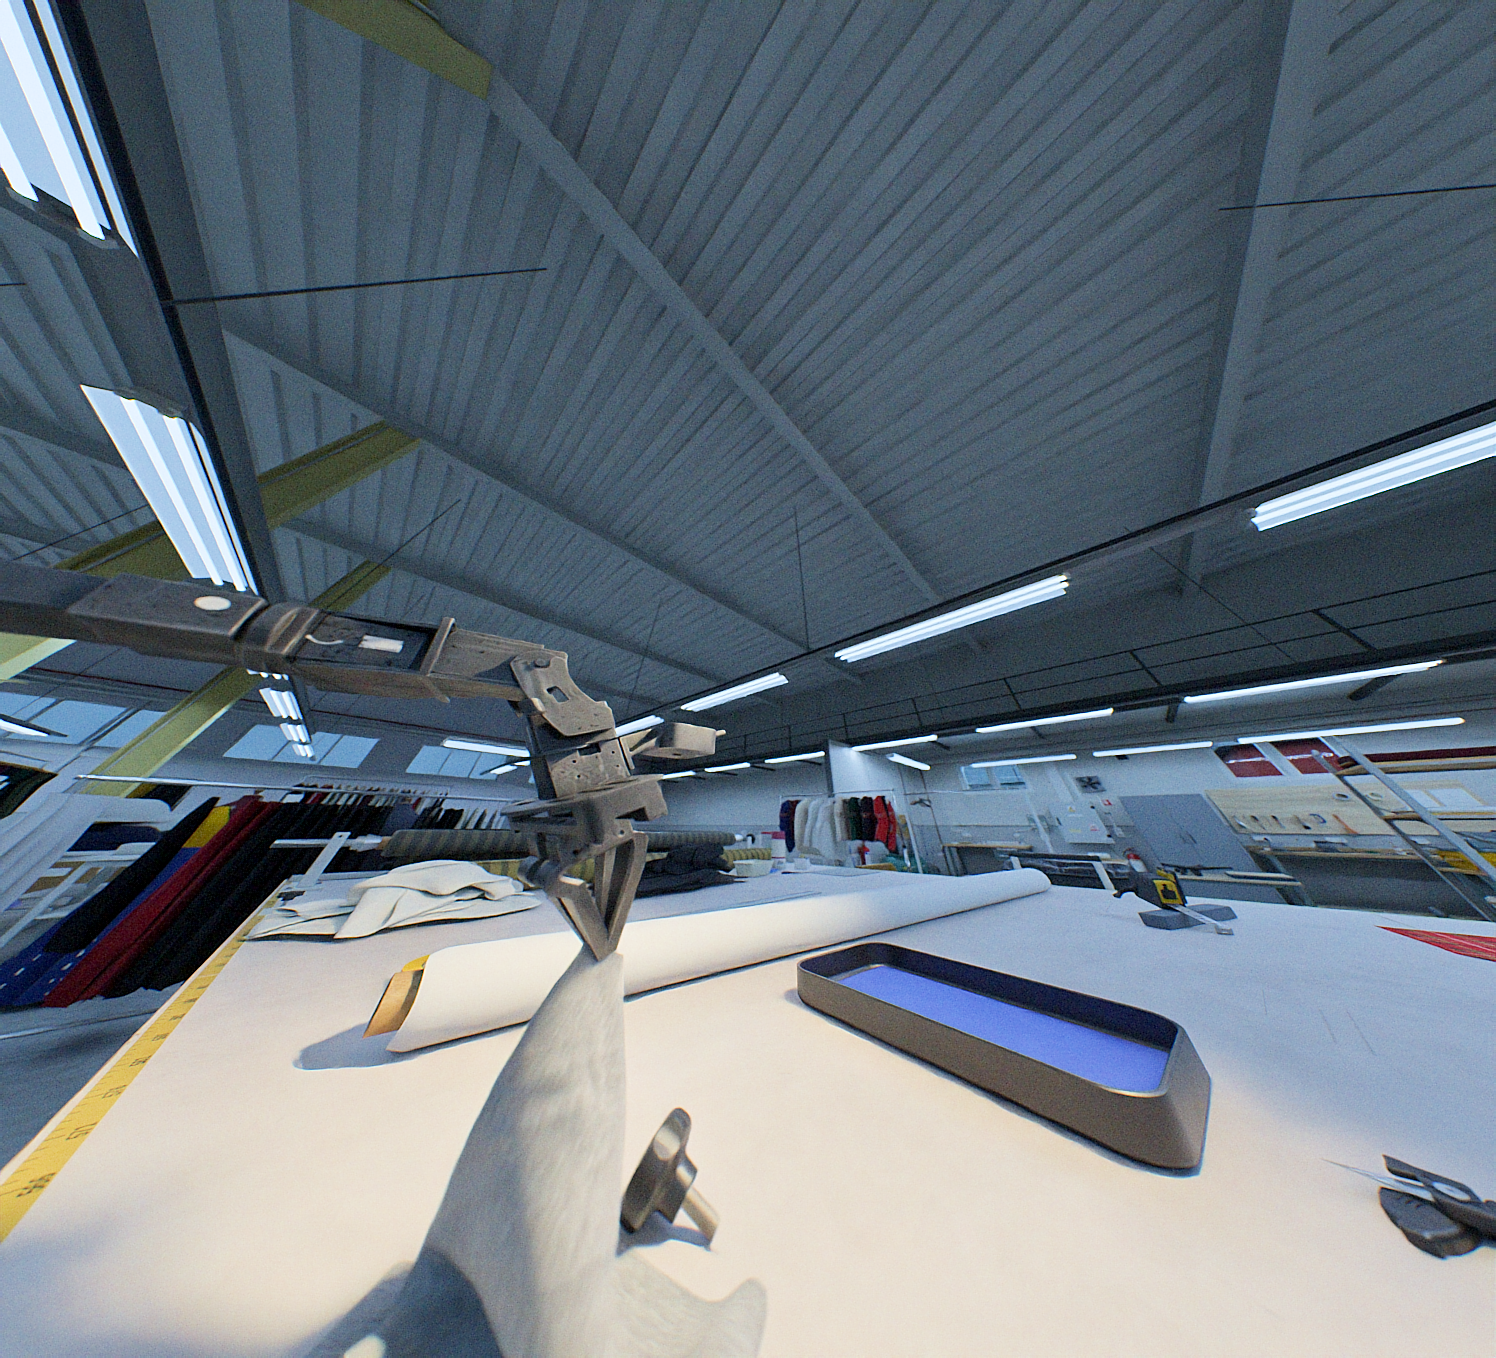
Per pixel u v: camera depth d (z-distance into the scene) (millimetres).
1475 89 2210
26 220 2528
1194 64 2122
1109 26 2051
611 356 3481
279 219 2741
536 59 2158
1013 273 2923
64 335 3412
